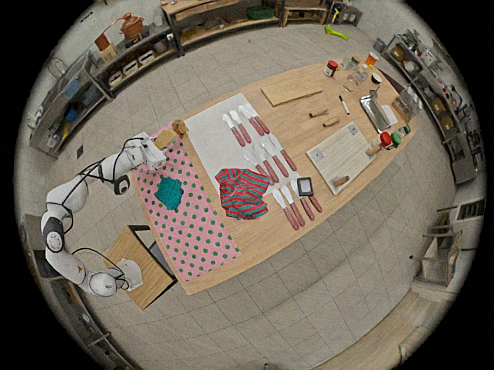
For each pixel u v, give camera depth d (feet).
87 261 4.646
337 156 2.674
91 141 5.761
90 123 5.973
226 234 2.464
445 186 5.676
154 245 4.257
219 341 4.320
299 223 2.499
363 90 3.105
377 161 2.747
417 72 6.259
